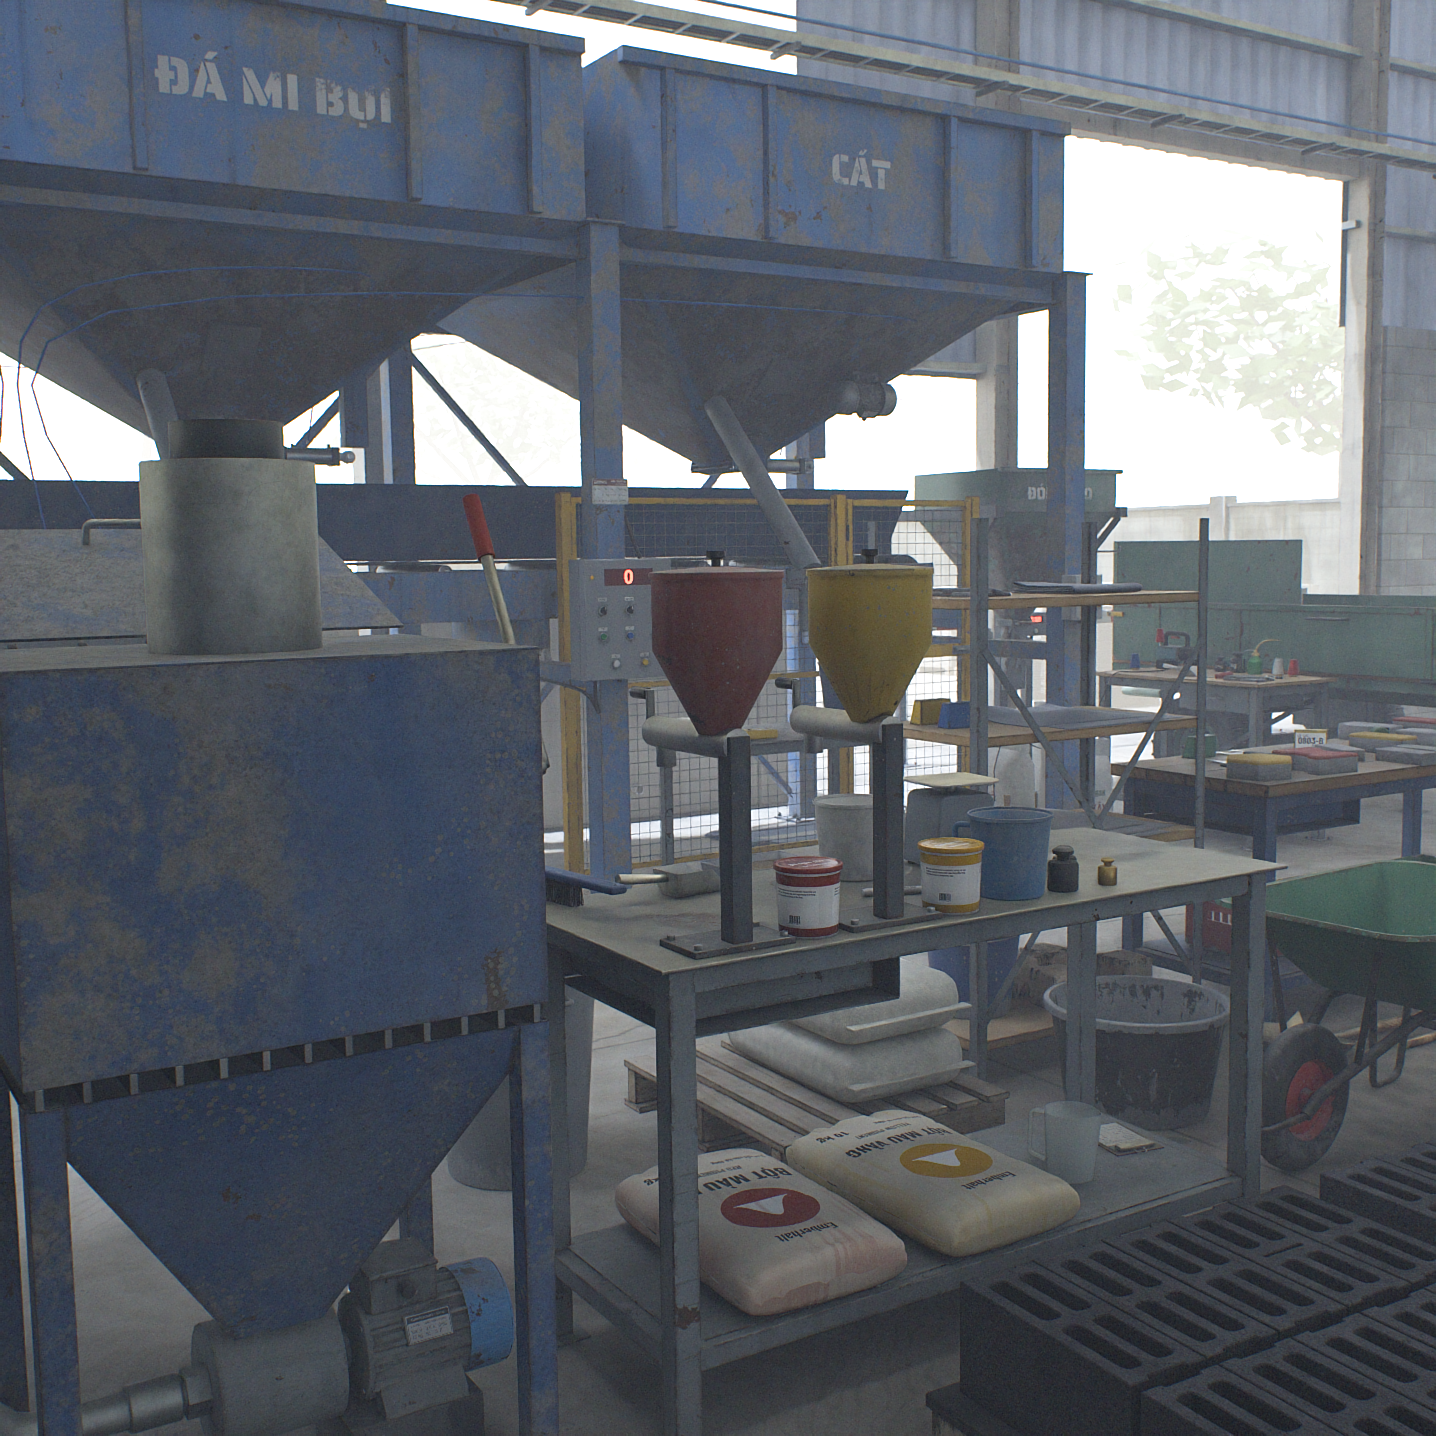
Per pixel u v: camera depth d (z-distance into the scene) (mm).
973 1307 2605
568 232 5866
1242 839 8381
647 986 2688
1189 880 3215
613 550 6005
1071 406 7156
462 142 5583
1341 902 4403
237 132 5182
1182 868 3337
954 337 7187
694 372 6757
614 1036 5093
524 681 2446
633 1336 2818
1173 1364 2353
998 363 10209
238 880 2240
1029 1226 3088
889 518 7348
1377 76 11904
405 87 5450
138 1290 3360
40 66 4863
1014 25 10001
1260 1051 3404
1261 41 11383
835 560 7201
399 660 2338
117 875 2153
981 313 7114
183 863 2198
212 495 2349
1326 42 11564
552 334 7107
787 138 6279
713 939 2726
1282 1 11463
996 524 8703
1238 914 3377
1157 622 9531
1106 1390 2342
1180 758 5475
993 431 10131
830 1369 2995
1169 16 10843
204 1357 2566
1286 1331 2458
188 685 2183
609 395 5945
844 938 2771
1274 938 4034
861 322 6873
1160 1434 2250
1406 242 12398
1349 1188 3008
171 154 5081
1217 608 9142
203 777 2203
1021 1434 2522
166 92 5058
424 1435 2667
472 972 2439
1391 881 4530
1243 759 4967
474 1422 2714
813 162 6352
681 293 6337
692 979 2637
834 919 2782
